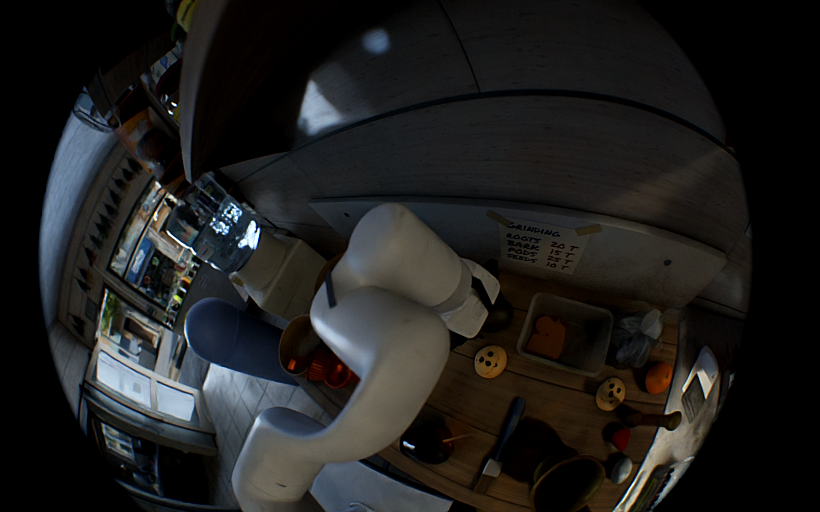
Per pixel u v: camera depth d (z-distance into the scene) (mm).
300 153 440
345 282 191
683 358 123
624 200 174
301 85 258
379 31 152
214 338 986
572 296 350
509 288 429
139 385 1138
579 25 57
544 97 148
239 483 105
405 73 197
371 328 139
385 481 430
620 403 191
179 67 123
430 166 324
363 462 500
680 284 148
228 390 2014
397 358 123
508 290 428
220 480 1221
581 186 207
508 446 259
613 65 68
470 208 337
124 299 1285
